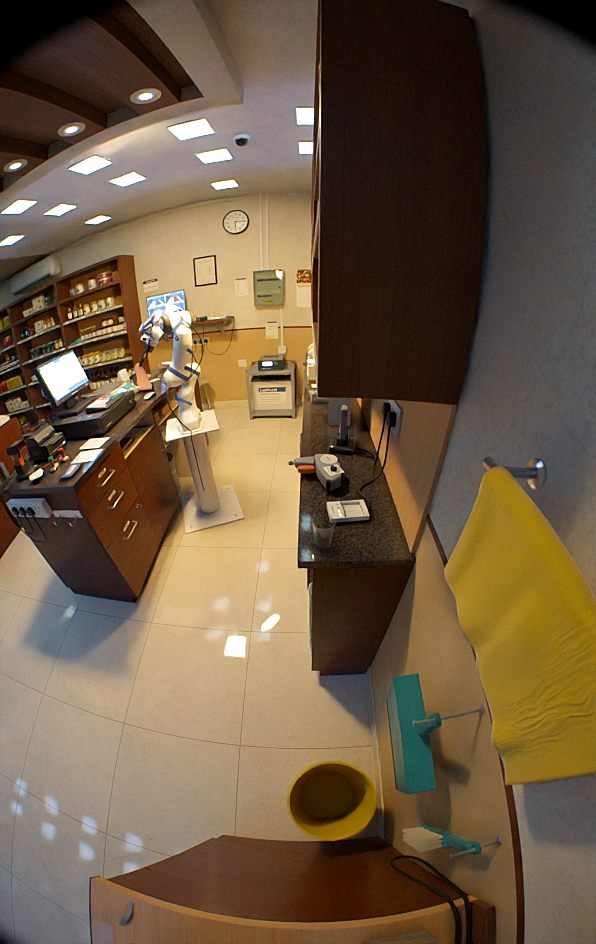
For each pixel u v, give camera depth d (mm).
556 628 182
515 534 253
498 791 263
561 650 172
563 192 135
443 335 416
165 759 950
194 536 2051
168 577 1766
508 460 373
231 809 814
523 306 284
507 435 371
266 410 3576
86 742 913
